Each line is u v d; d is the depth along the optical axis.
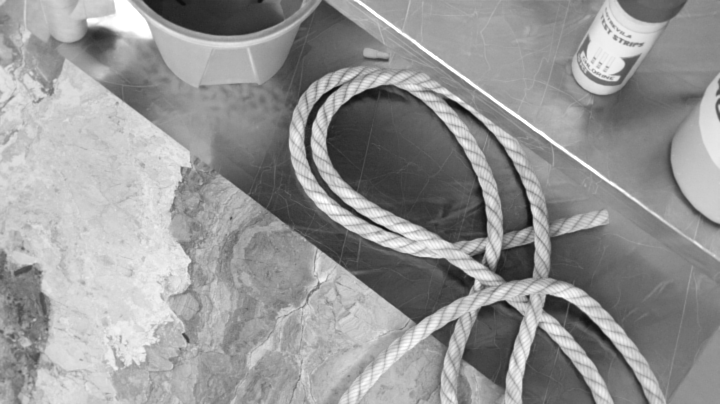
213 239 0.847
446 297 0.851
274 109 0.890
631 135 0.609
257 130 0.883
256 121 0.885
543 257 0.847
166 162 0.864
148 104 0.881
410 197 0.877
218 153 0.872
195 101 0.885
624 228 0.887
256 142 0.879
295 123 0.875
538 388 0.835
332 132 0.889
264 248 0.849
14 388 0.795
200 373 0.811
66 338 0.810
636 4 0.536
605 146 0.605
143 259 0.836
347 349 0.828
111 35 0.898
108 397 0.799
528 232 0.865
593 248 0.878
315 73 0.905
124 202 0.850
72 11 0.854
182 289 0.831
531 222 0.880
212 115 0.882
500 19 0.626
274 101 0.893
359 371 0.824
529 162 0.887
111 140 0.866
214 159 0.870
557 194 0.891
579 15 0.632
